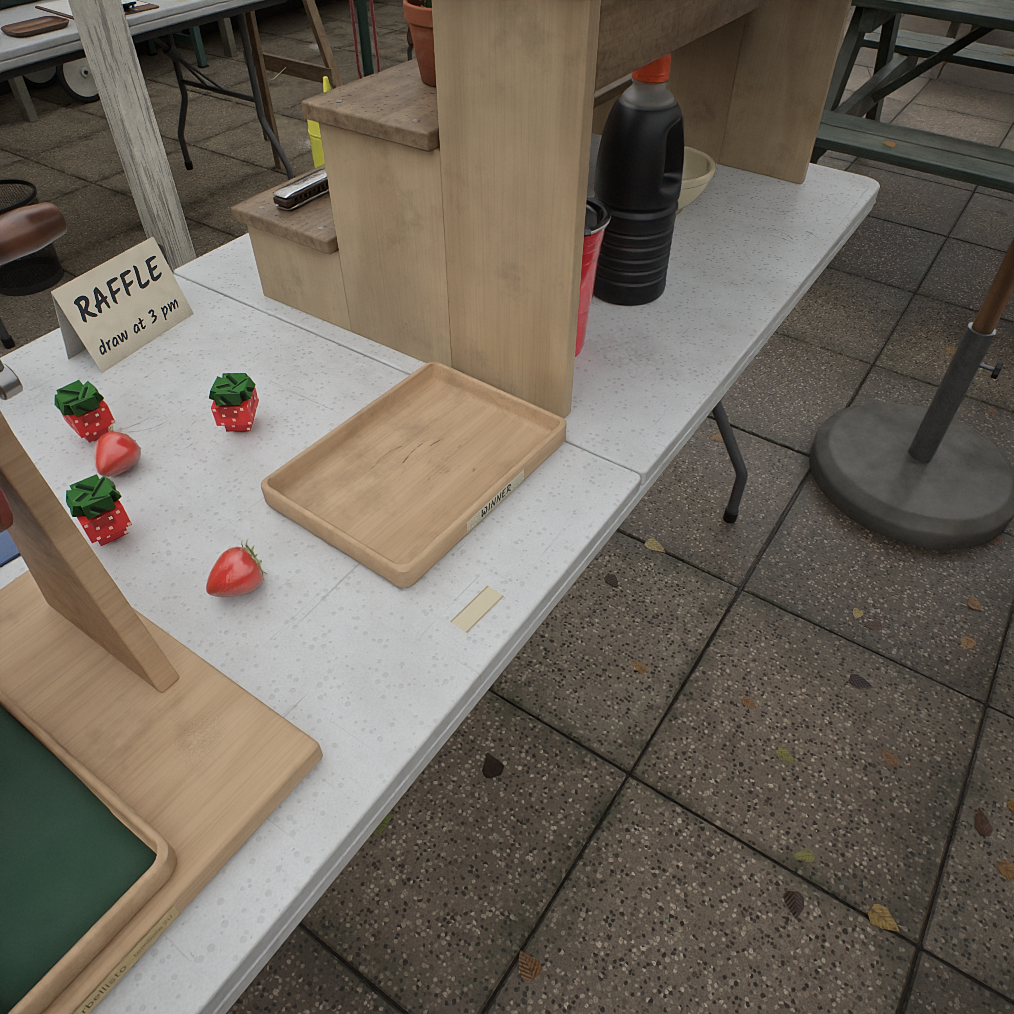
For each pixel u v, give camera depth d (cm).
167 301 96.4
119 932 45.6
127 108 207.0
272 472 78.3
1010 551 170.2
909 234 280.4
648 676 147.2
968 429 190.1
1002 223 288.3
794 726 139.8
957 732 138.9
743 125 129.6
